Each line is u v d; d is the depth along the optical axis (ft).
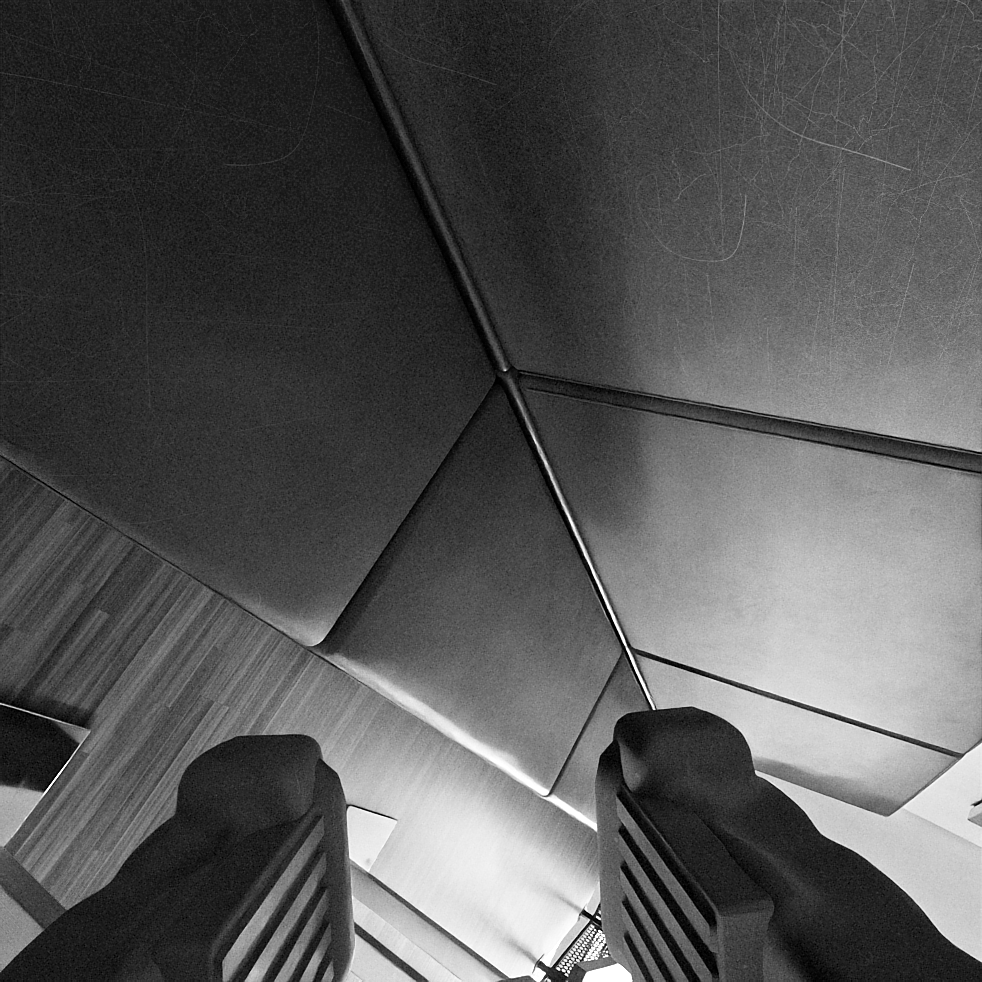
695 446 3.712
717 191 2.344
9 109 1.687
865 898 0.246
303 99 2.293
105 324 2.030
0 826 5.092
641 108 2.195
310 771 0.328
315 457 2.882
